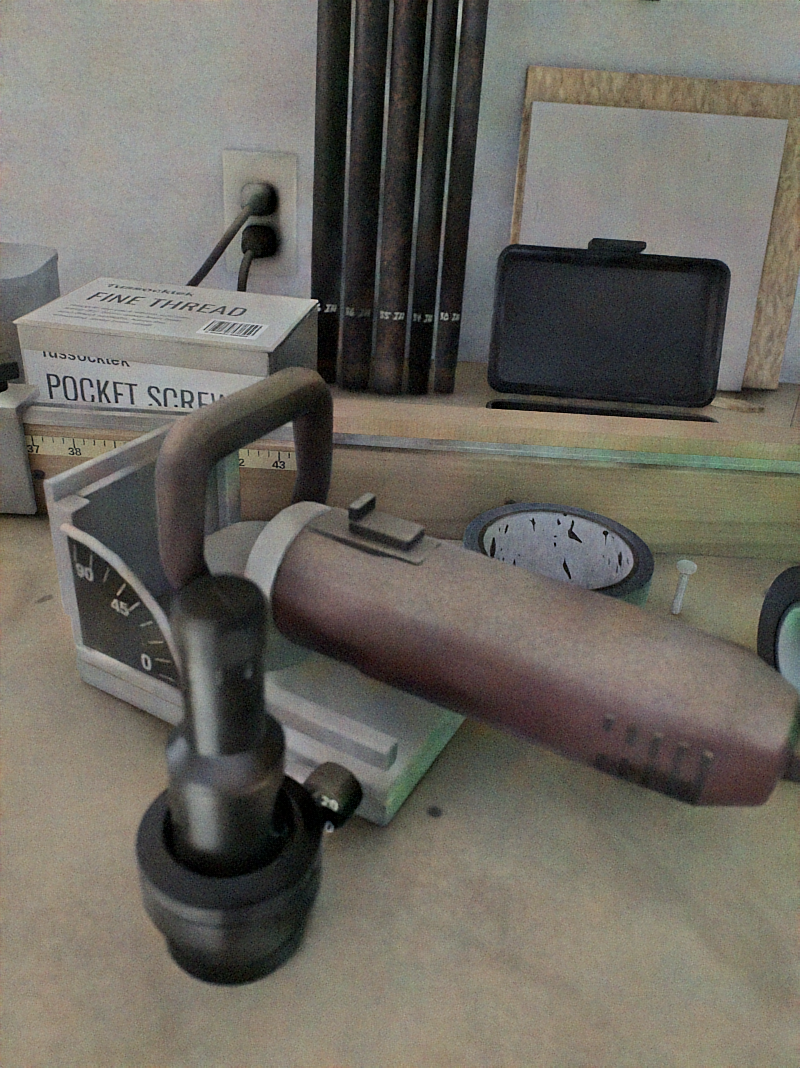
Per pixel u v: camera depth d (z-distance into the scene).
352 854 0.355
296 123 0.817
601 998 0.309
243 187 0.830
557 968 0.318
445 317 0.773
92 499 0.398
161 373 0.596
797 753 0.314
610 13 0.769
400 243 0.740
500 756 0.408
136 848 0.291
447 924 0.330
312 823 0.303
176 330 0.596
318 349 0.784
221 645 0.245
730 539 0.573
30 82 0.803
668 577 0.554
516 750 0.412
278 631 0.395
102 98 0.809
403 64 0.690
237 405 0.364
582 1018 0.302
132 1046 0.284
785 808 0.392
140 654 0.392
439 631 0.345
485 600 0.345
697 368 0.741
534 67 0.780
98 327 0.591
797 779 0.318
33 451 0.547
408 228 0.738
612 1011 0.305
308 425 0.421
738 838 0.375
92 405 0.555
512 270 0.733
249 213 0.779
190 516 0.353
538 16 0.771
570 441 0.543
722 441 0.542
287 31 0.780
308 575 0.371
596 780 0.399
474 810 0.379
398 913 0.333
